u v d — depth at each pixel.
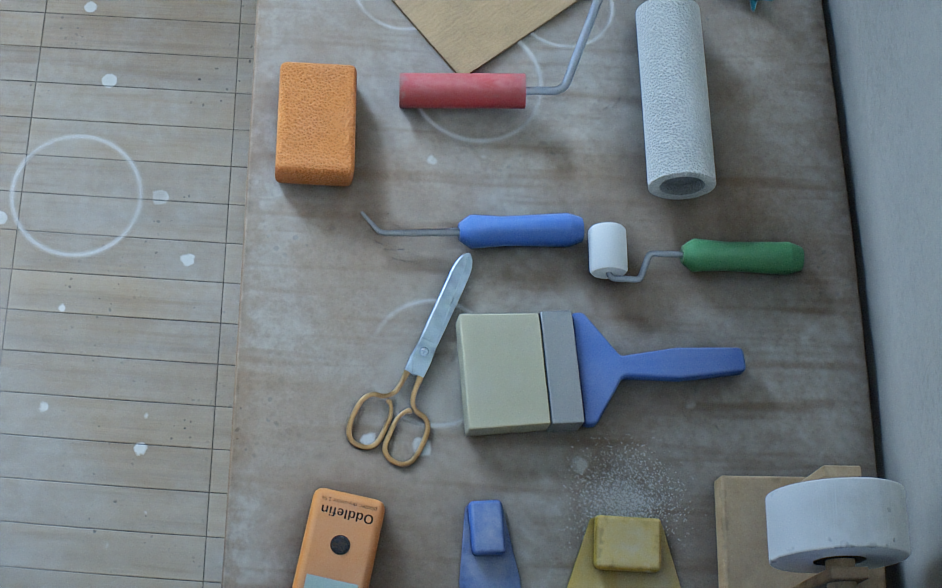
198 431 2.113
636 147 1.438
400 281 1.379
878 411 1.314
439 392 1.327
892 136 1.336
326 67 1.447
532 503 1.276
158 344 2.176
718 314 1.354
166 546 2.034
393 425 1.309
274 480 1.292
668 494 1.276
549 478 1.286
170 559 2.026
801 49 1.485
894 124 1.333
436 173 1.430
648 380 1.326
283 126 1.419
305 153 1.405
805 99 1.458
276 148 1.414
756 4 1.512
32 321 2.196
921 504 1.202
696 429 1.303
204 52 2.406
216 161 2.315
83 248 2.250
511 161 1.434
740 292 1.364
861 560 1.144
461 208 1.412
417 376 1.328
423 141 1.446
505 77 1.434
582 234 1.372
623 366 1.312
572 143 1.442
